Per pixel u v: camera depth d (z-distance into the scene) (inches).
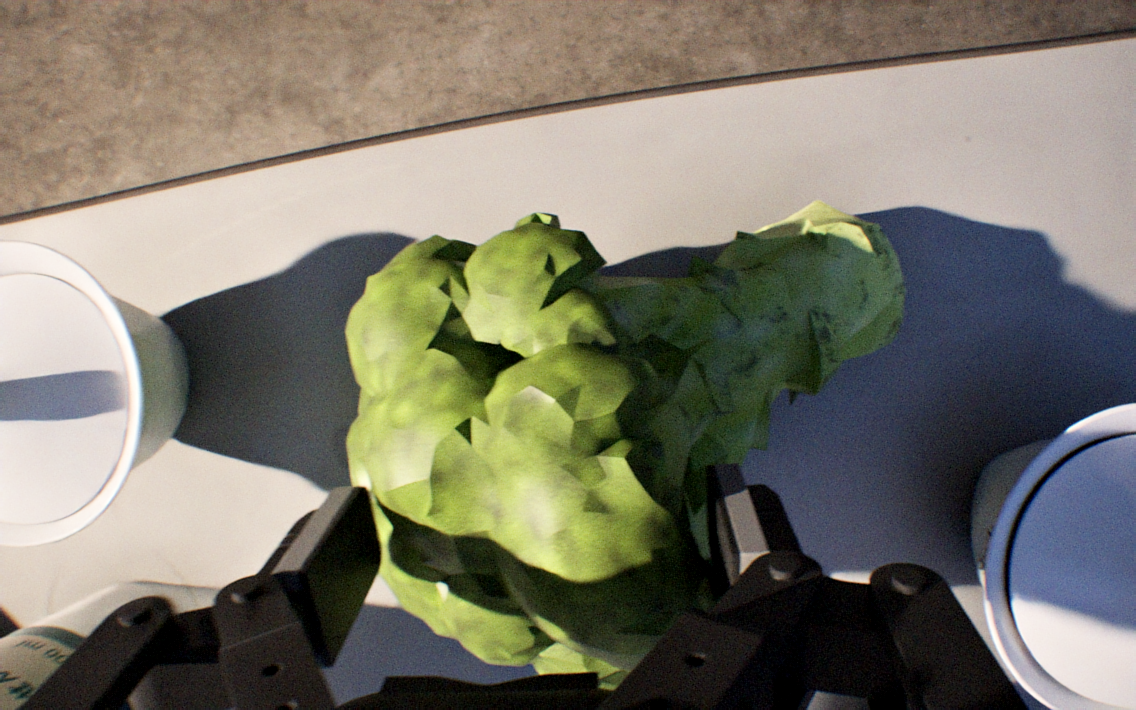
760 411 8.48
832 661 4.34
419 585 6.61
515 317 6.33
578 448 5.37
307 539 5.48
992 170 10.37
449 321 6.59
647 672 3.52
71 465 8.38
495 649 6.51
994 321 10.45
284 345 11.18
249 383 11.24
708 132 10.63
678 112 10.64
